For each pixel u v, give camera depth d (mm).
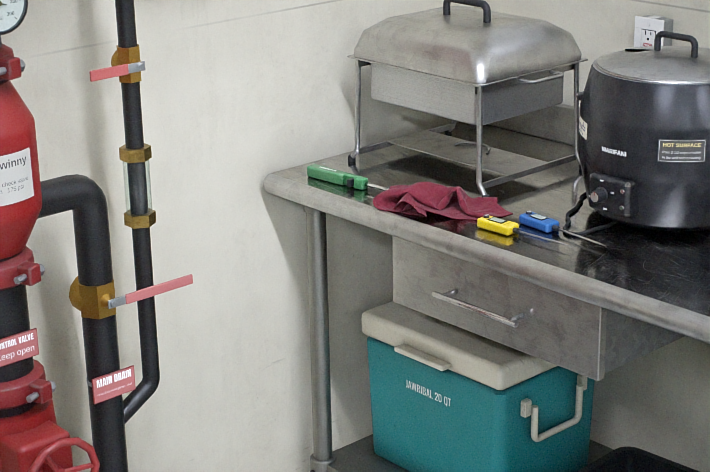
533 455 3003
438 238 2665
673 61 2599
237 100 2946
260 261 3088
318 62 3065
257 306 3113
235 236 3026
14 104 2342
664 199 2577
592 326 2474
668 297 2353
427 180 2956
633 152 2565
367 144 3216
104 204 2552
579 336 2502
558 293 2514
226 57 2902
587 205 2791
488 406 2911
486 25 2876
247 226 3042
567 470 3100
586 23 3109
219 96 2913
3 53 2316
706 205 2584
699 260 2506
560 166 3029
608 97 2587
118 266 2847
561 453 3069
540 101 2917
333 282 3247
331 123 3130
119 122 2769
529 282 2529
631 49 2768
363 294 3319
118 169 2793
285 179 2982
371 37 2956
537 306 2559
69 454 2494
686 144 2530
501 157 2992
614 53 2713
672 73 2552
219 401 3105
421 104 2917
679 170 2548
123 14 2504
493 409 2905
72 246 2765
